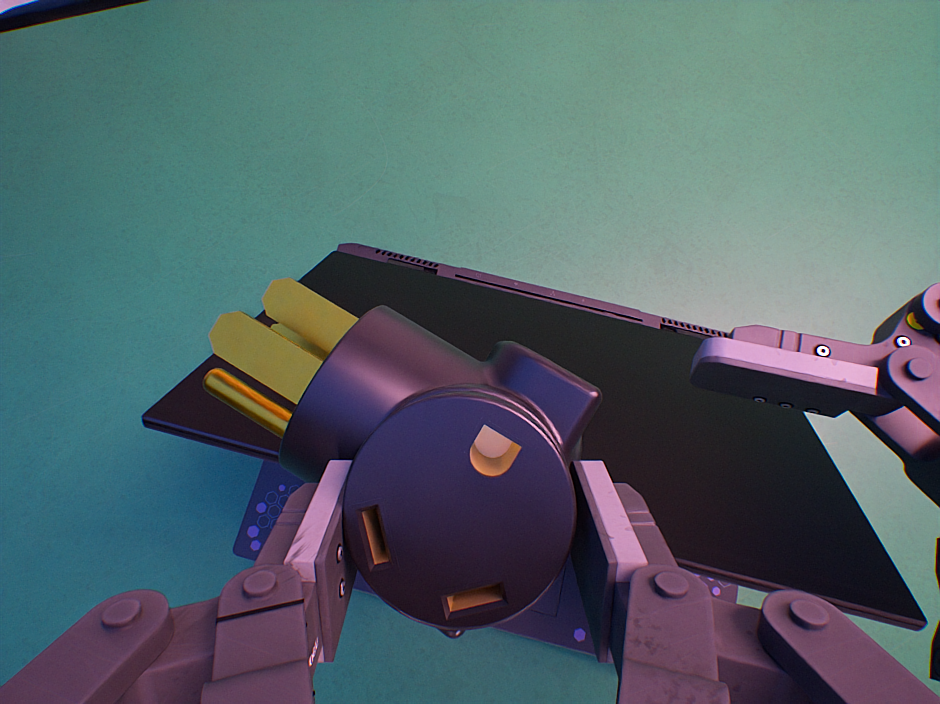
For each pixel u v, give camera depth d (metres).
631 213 0.544
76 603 0.439
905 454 0.139
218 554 0.451
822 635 0.079
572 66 0.593
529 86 0.585
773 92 0.587
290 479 0.449
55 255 0.524
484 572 0.107
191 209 0.539
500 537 0.107
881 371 0.130
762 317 0.515
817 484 0.329
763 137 0.571
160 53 0.592
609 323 0.469
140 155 0.556
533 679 0.429
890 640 0.439
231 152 0.558
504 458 0.125
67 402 0.485
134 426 0.480
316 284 0.432
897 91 0.590
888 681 0.072
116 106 0.572
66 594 0.441
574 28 0.608
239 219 0.537
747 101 0.583
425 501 0.108
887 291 0.524
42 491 0.463
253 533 0.437
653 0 0.620
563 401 0.139
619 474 0.304
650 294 0.520
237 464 0.472
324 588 0.097
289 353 0.144
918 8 0.623
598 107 0.579
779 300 0.520
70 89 0.578
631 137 0.569
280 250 0.528
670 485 0.304
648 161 0.561
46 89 0.578
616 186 0.552
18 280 0.517
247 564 0.450
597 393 0.138
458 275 0.502
